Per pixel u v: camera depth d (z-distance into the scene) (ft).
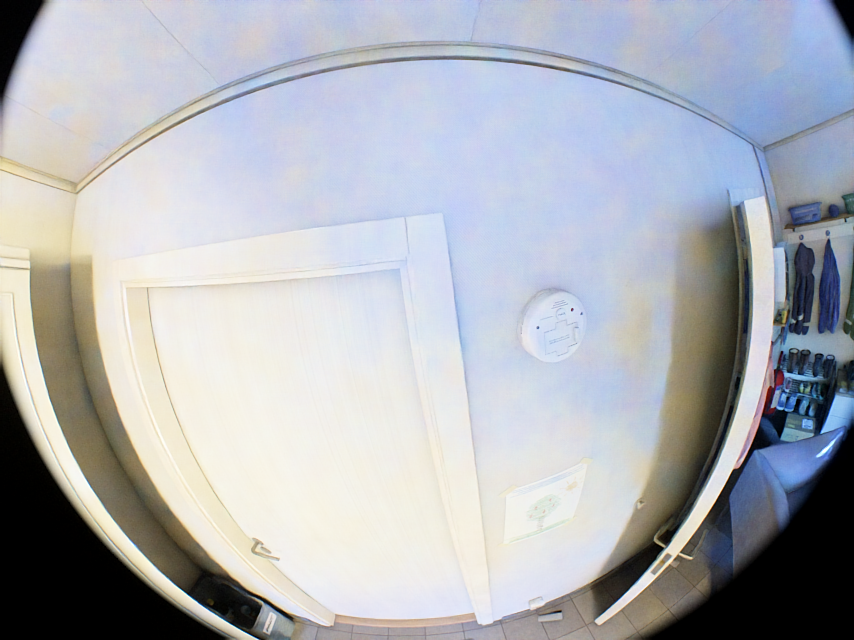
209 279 0.983
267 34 0.891
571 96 1.395
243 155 1.108
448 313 1.067
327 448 1.125
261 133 1.139
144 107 0.807
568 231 1.230
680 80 1.382
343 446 1.143
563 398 1.086
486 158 1.240
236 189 1.077
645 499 0.939
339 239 1.067
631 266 1.250
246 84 1.133
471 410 1.037
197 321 1.143
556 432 1.047
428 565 0.901
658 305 1.238
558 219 1.233
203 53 0.773
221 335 1.162
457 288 1.127
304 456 1.085
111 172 0.909
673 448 1.065
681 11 0.660
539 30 1.187
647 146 1.433
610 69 1.454
